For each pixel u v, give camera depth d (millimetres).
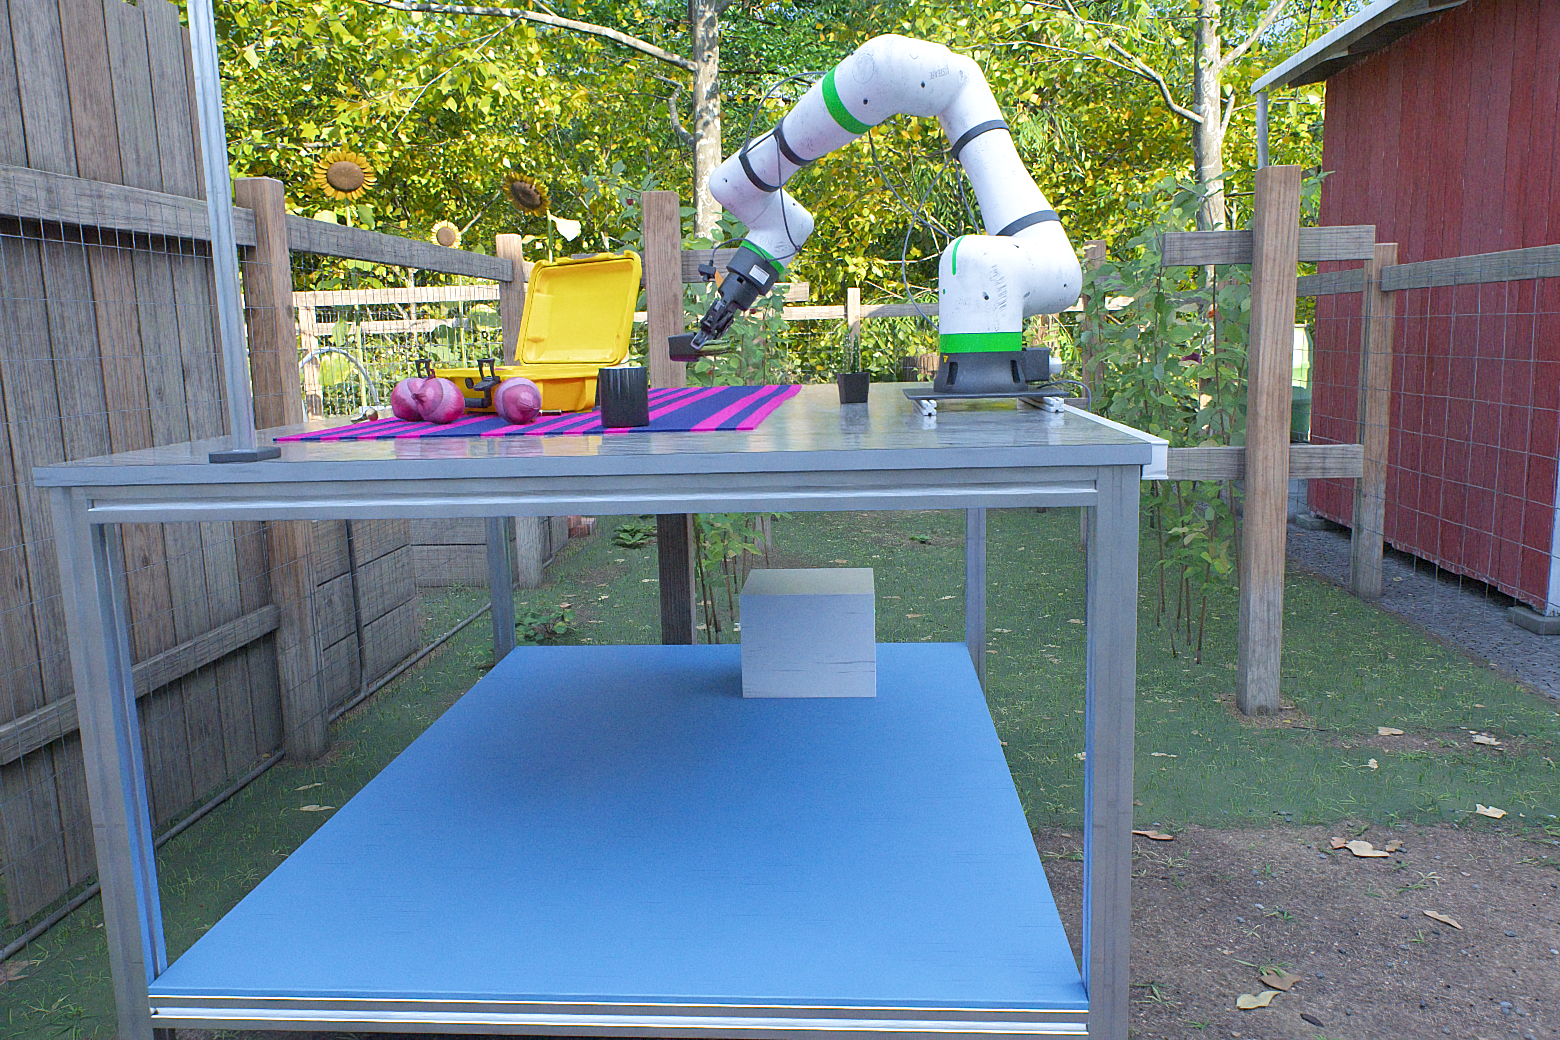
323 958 1544
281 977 1500
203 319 2631
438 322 8240
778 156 2154
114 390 2318
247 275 2648
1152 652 3683
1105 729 1337
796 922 1601
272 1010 1491
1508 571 3987
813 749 2262
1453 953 1905
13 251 2050
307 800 2687
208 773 2623
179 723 2517
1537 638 3720
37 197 1982
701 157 10926
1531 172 3812
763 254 2325
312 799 2692
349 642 3457
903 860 1778
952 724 2381
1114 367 9167
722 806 2002
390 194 12417
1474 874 2171
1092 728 1345
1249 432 3009
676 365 3058
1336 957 1904
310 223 3008
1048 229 1988
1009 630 3994
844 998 1417
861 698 2567
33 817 2078
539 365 2201
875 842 1843
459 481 1348
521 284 4745
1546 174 3727
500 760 2254
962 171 10725
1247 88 10962
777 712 2489
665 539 3137
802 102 2089
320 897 1715
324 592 2993
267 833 2510
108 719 1431
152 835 2518
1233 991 1816
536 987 1459
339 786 2766
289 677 2921
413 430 1733
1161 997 1806
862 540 5815
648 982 1463
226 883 2281
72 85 2209
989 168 2036
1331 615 4064
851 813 1957
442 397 1813
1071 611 4240
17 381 2055
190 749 2556
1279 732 2938
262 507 1371
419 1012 1475
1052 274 1929
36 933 2083
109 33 2319
